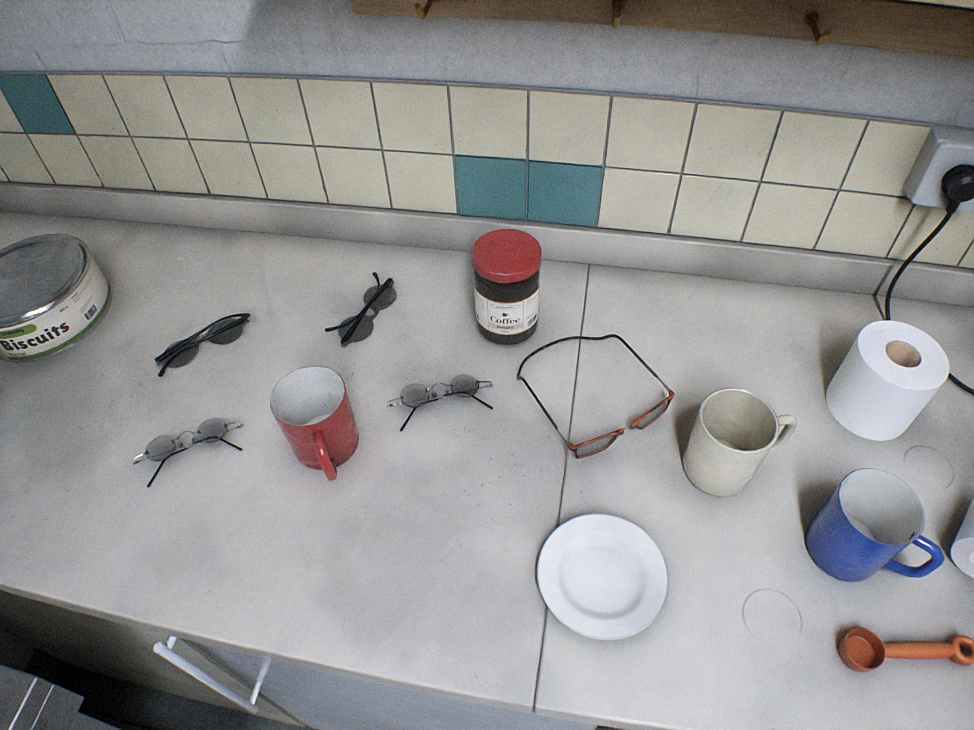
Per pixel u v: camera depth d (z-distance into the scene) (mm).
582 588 624
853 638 581
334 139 864
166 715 1347
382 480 716
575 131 791
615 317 870
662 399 778
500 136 816
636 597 614
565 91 757
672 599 618
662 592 608
